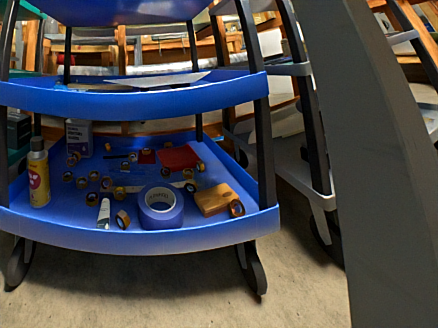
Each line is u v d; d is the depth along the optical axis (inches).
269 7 26.89
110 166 16.24
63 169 14.65
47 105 10.16
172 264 6.08
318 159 6.17
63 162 16.24
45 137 24.36
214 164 13.99
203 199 8.67
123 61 30.24
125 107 10.01
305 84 8.83
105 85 23.55
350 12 2.22
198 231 5.60
